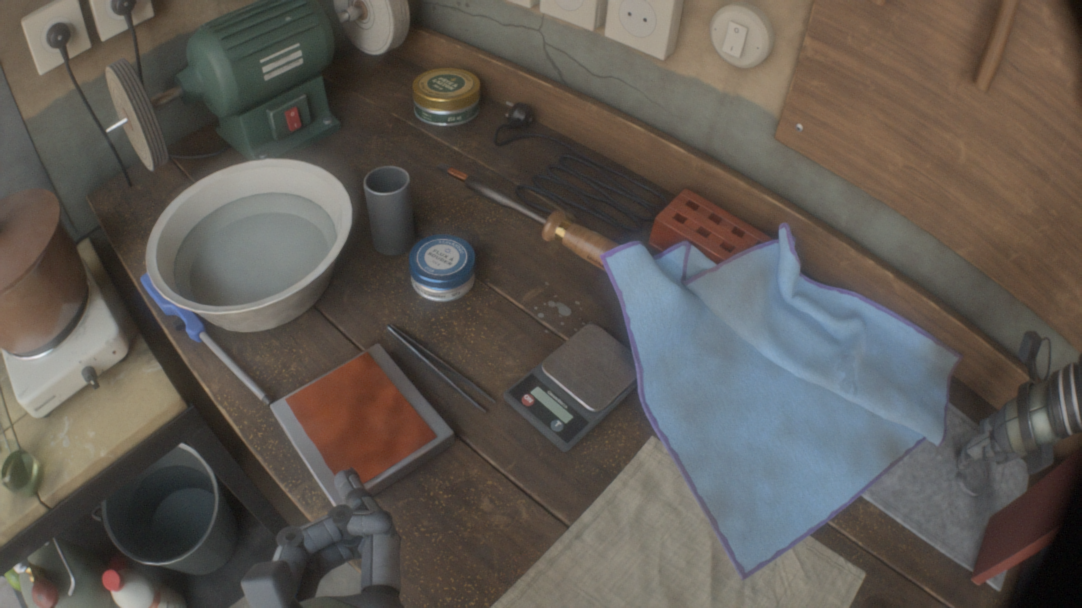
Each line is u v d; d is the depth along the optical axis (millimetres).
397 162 780
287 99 769
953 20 355
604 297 615
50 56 586
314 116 820
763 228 651
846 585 370
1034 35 289
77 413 565
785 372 534
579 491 466
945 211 454
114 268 867
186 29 760
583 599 396
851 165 525
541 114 830
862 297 577
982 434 347
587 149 800
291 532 308
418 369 556
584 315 599
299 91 781
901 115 450
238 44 662
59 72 635
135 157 805
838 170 541
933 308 505
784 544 406
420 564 422
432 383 545
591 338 554
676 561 412
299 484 469
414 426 486
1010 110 346
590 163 768
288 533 307
